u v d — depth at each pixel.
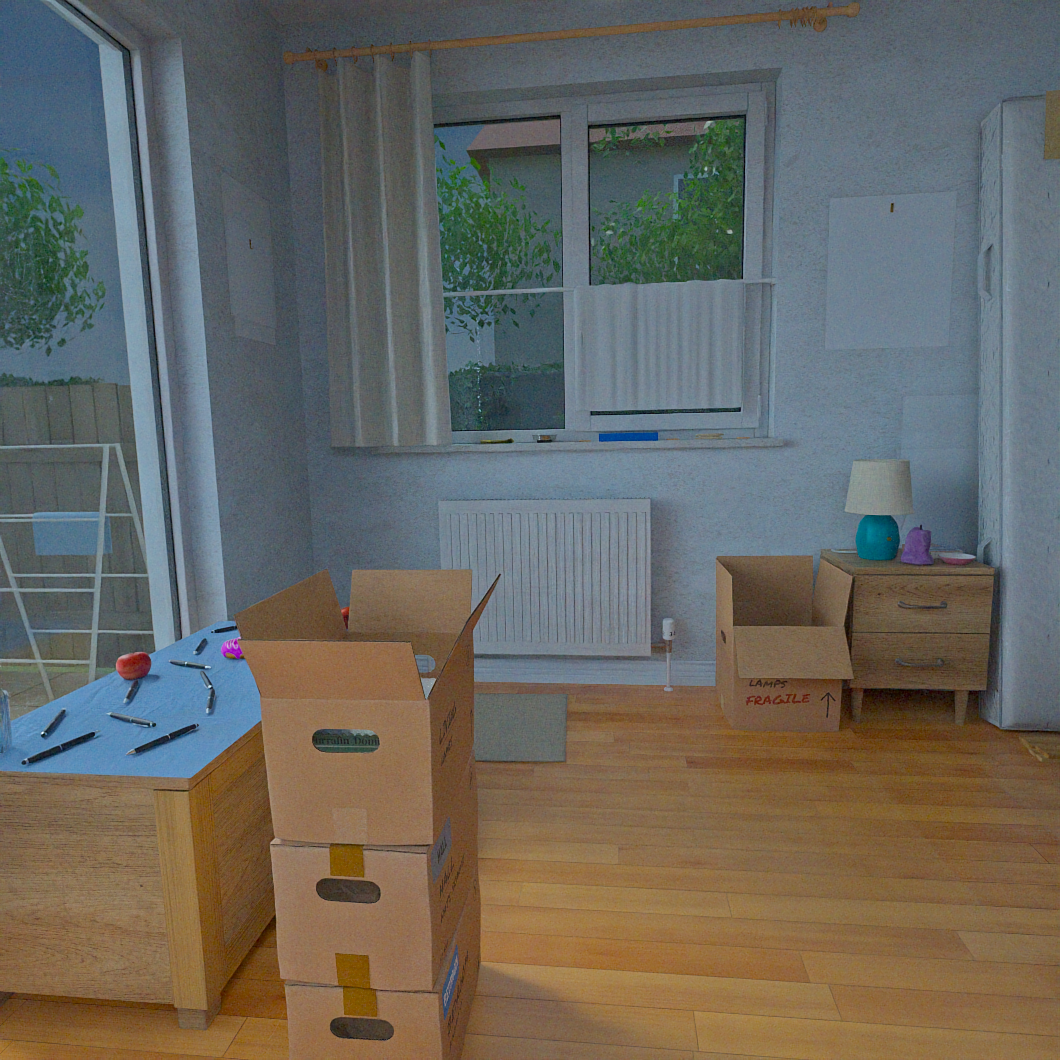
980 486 2.404
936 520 2.609
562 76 2.550
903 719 2.419
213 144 2.191
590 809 1.884
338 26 2.614
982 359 2.389
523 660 2.852
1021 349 2.243
